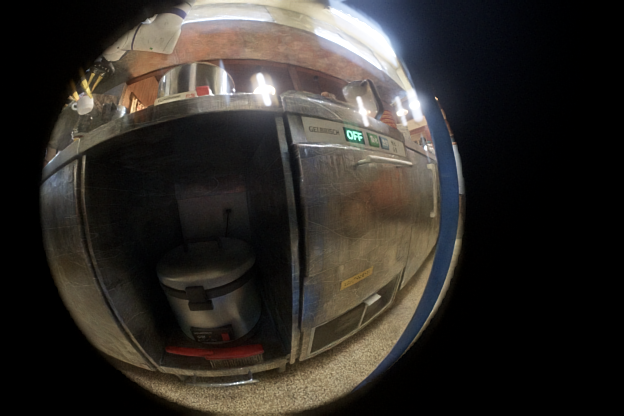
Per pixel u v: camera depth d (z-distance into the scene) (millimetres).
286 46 635
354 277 243
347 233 221
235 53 697
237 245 435
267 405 131
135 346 168
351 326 275
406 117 1793
